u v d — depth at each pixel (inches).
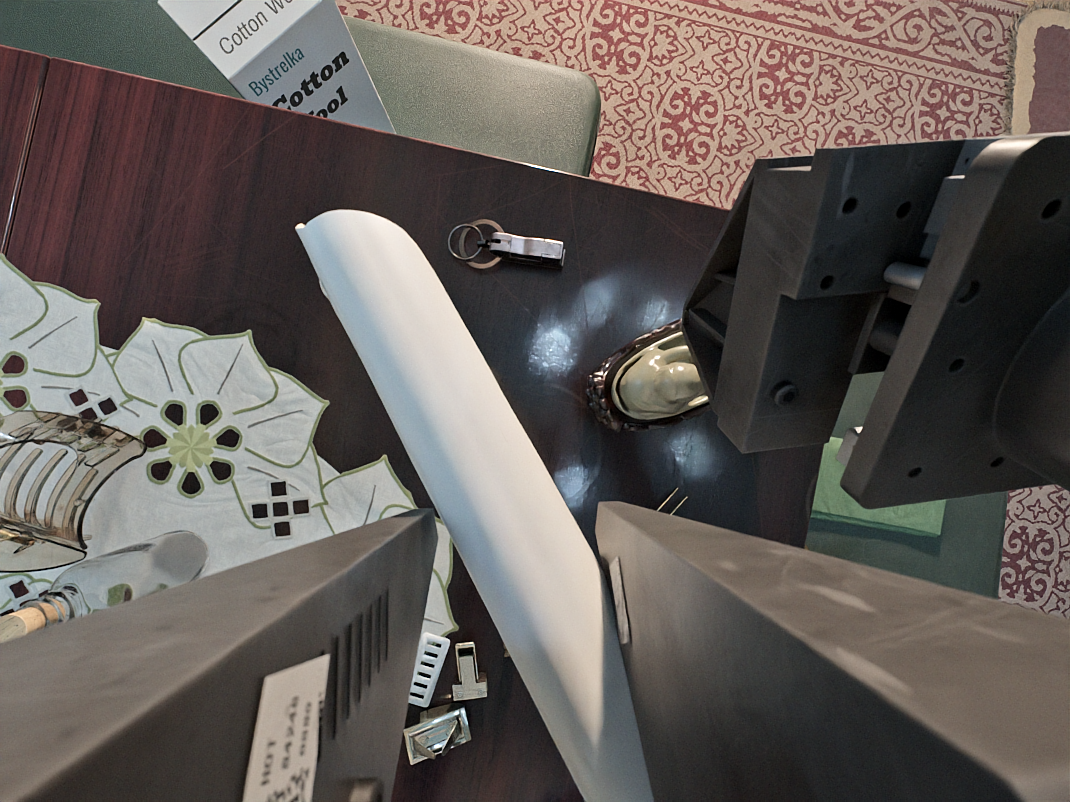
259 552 11.76
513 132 19.11
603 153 35.95
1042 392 3.00
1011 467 3.76
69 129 11.67
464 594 12.02
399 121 18.85
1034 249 2.70
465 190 12.11
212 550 11.71
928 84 37.19
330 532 11.85
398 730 2.78
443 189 12.08
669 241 12.34
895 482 3.68
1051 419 2.99
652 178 36.10
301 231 4.08
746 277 3.99
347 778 1.97
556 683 3.22
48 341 11.57
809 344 3.82
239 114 11.86
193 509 11.70
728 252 5.15
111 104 11.72
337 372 11.92
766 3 36.64
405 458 11.98
